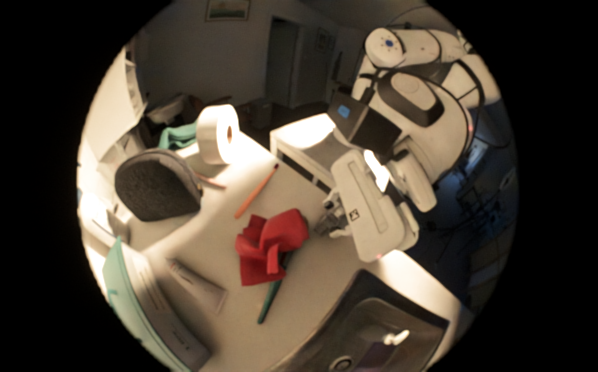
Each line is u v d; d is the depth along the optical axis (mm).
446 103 79
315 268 200
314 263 206
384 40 121
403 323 156
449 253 1030
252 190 279
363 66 270
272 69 2330
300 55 1820
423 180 90
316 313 150
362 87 282
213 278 159
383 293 169
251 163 328
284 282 180
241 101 1745
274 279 160
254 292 161
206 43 684
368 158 394
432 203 89
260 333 116
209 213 229
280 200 274
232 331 108
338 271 200
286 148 396
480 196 1105
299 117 2564
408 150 113
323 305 160
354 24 1258
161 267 132
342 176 240
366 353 145
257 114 1829
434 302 127
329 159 354
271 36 1682
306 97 2906
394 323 189
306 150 364
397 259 217
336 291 177
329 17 1234
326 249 224
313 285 181
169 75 638
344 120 96
